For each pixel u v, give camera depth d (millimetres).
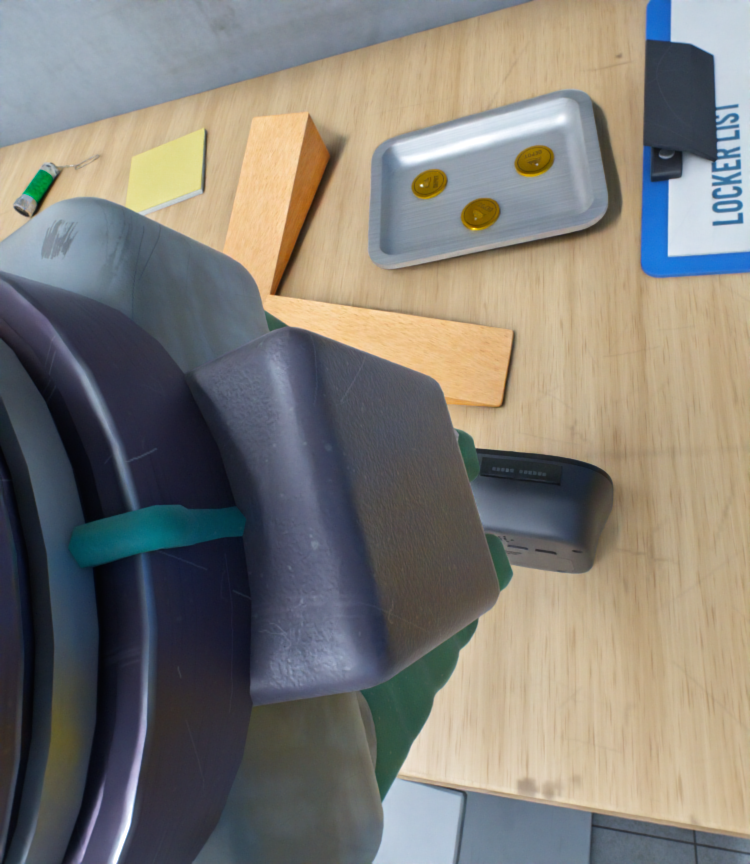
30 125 607
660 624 257
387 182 404
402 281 380
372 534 51
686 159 340
